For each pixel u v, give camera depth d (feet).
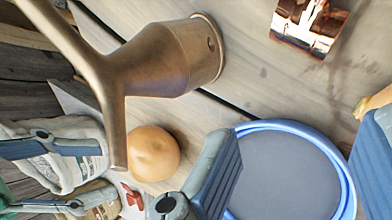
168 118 0.876
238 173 0.337
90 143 0.854
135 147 0.788
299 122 0.657
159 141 0.819
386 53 0.537
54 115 4.166
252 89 0.671
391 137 0.221
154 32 0.477
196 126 0.841
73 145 0.836
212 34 0.600
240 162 0.342
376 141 0.229
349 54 0.551
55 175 3.782
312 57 0.537
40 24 0.369
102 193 0.838
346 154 0.671
